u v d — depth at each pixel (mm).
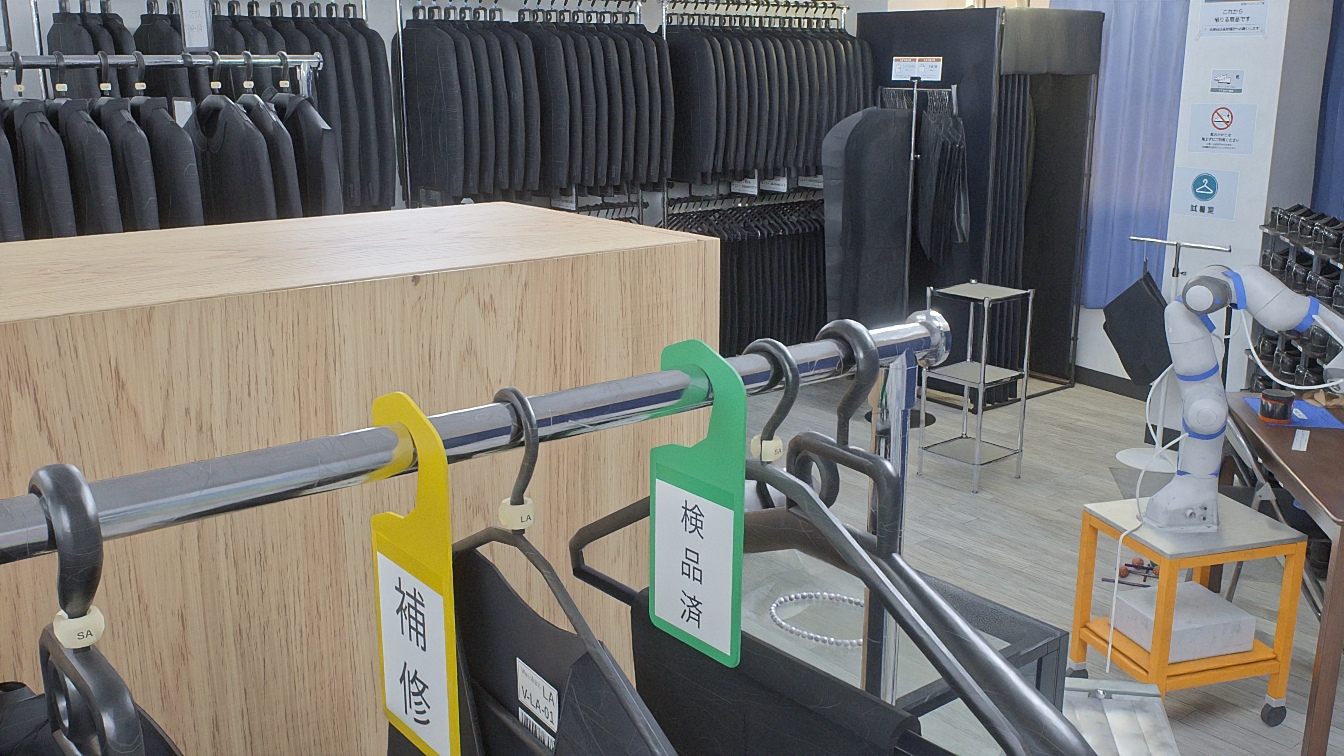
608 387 661
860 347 760
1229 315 5420
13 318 733
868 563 704
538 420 628
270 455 547
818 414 6459
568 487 1011
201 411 807
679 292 1045
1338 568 3057
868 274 6119
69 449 759
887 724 703
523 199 5377
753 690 777
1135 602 3470
